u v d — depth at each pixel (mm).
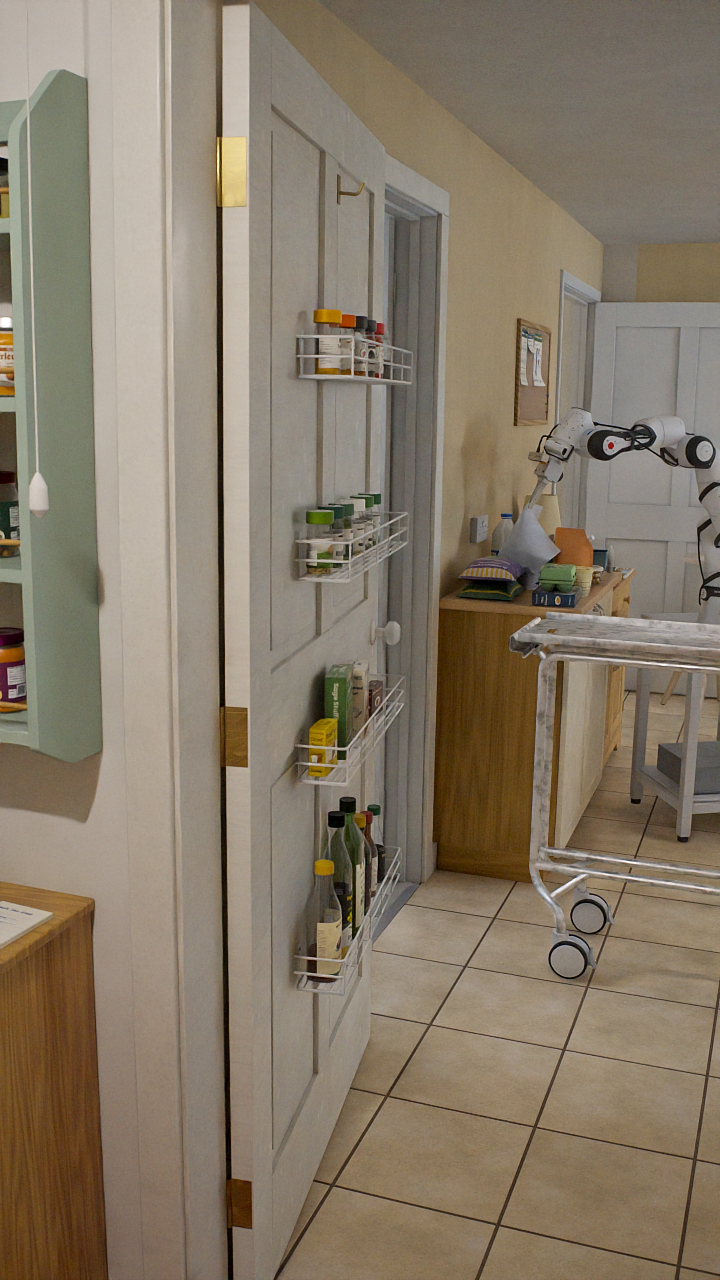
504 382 4301
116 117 1450
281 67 1672
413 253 3395
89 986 1711
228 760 1725
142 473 1527
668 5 2431
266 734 1795
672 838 4186
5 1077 1528
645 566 6210
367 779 2610
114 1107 1757
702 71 2912
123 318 1496
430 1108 2550
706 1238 2140
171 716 1589
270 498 1778
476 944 3344
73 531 1531
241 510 1650
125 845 1662
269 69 1617
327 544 1918
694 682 4030
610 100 3225
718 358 5907
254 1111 1839
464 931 3426
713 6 2426
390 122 2940
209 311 1579
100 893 1692
